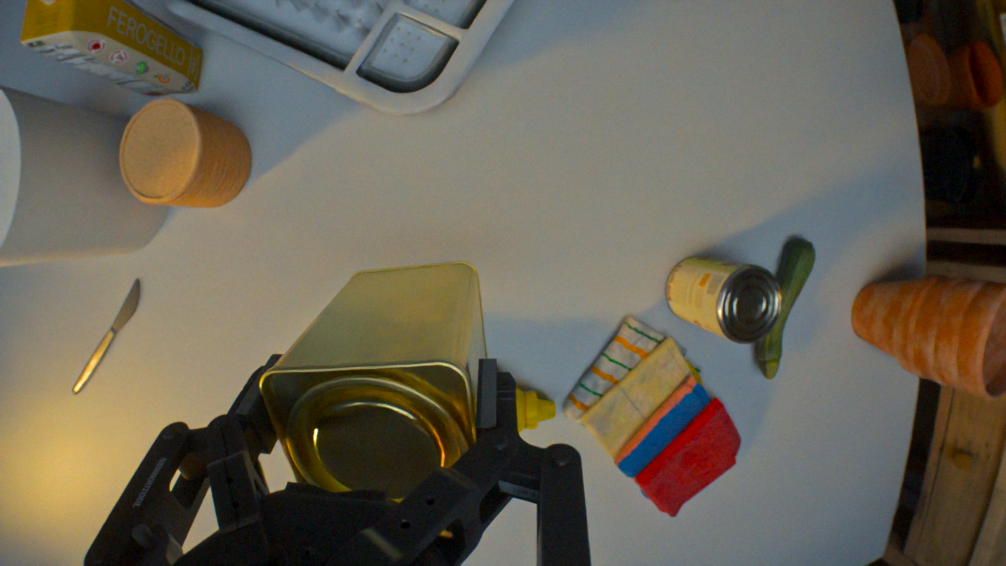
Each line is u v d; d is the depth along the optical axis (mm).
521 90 432
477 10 367
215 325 436
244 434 129
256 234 429
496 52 425
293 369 138
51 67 378
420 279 223
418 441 148
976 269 497
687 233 461
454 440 157
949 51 718
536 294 457
